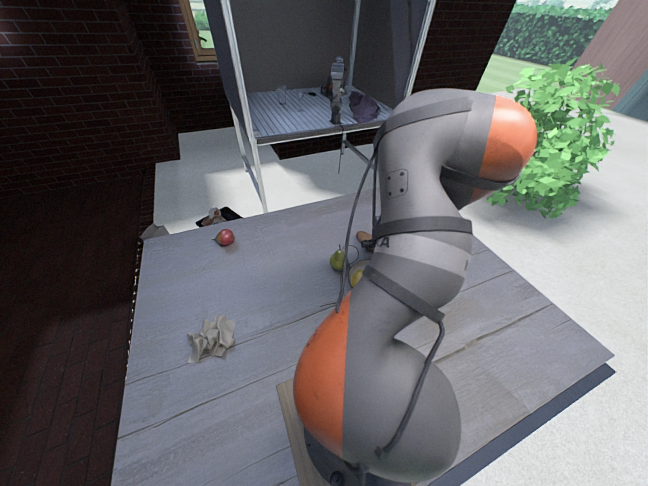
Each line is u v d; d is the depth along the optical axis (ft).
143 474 1.800
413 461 0.881
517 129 1.037
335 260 3.020
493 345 2.558
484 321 2.742
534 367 2.423
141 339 2.462
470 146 1.077
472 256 3.419
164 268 3.075
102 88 7.713
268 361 2.362
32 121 7.579
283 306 2.772
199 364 2.321
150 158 9.594
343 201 4.191
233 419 2.040
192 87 10.773
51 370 4.916
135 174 9.760
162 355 2.365
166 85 10.364
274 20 6.946
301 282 3.007
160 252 3.252
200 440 1.941
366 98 6.897
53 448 4.131
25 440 4.183
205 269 3.088
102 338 5.376
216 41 5.926
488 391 2.259
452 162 1.142
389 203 1.174
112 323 5.628
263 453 1.901
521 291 3.043
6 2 6.034
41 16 6.367
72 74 7.257
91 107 7.905
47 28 6.529
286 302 2.809
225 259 3.211
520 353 2.512
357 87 8.700
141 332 2.510
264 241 3.464
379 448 0.889
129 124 8.601
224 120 12.198
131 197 8.839
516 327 2.708
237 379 2.245
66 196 8.735
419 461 0.882
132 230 7.694
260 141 5.673
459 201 1.419
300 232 3.620
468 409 2.155
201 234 3.512
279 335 2.541
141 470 1.814
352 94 7.540
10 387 4.695
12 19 6.226
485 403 2.192
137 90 8.082
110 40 7.112
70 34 6.747
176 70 10.172
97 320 5.650
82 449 4.123
